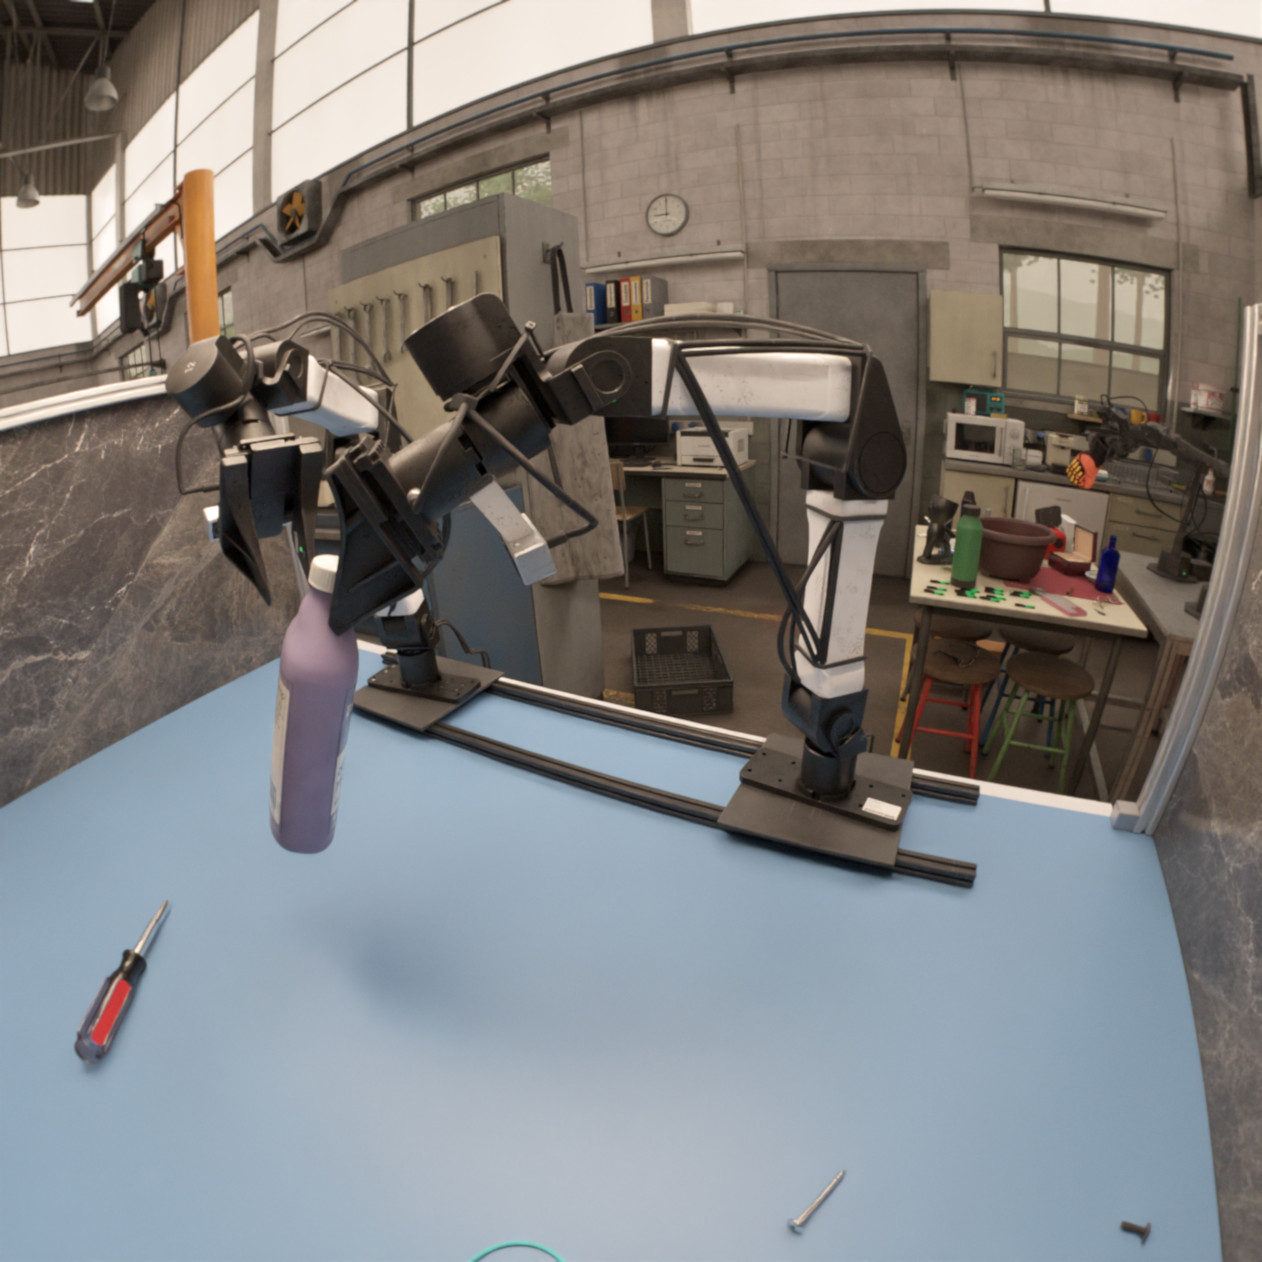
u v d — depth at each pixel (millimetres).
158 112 5559
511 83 3722
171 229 2266
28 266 6603
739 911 552
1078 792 1783
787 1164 314
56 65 5143
